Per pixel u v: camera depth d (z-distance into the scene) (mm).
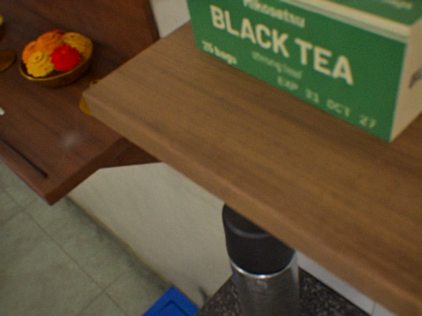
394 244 176
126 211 1342
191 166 226
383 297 173
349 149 212
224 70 269
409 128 215
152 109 255
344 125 223
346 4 183
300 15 203
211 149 226
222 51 268
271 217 198
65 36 623
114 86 275
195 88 262
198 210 887
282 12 211
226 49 263
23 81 658
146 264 1601
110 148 539
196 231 981
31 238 1882
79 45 622
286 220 192
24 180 527
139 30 578
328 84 217
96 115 283
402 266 169
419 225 180
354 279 180
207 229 921
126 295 1636
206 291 1263
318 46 207
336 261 181
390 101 195
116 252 1769
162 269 1508
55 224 1912
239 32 244
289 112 236
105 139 545
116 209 1425
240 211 218
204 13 258
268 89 251
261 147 222
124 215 1397
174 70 277
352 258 175
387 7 177
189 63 279
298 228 188
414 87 198
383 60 184
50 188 503
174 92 262
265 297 508
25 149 555
